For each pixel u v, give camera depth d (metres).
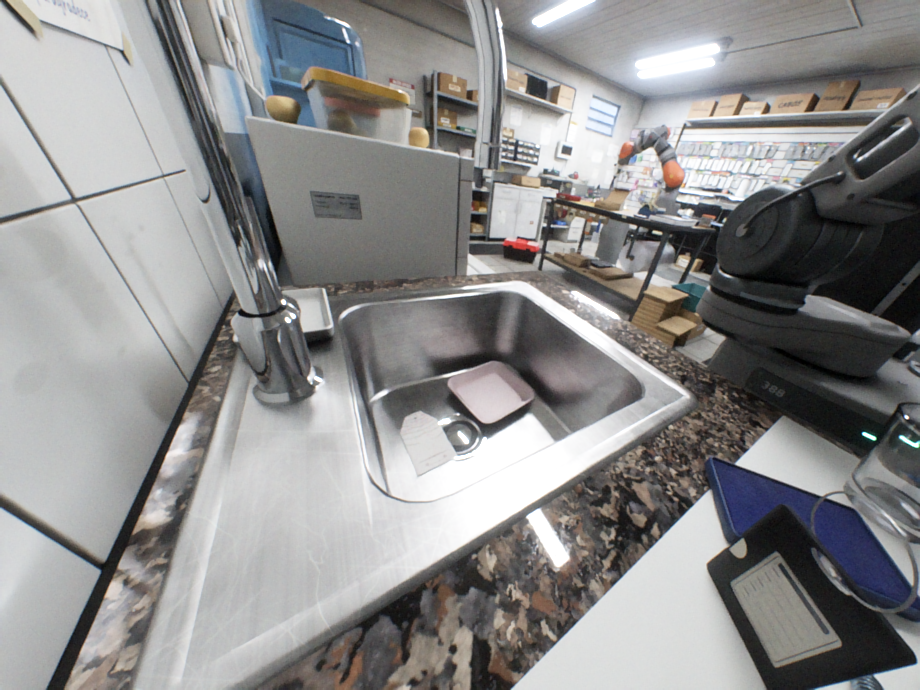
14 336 0.122
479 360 0.596
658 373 0.365
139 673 0.115
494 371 0.584
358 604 0.141
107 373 0.165
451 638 0.138
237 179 0.174
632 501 0.213
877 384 0.392
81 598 0.127
